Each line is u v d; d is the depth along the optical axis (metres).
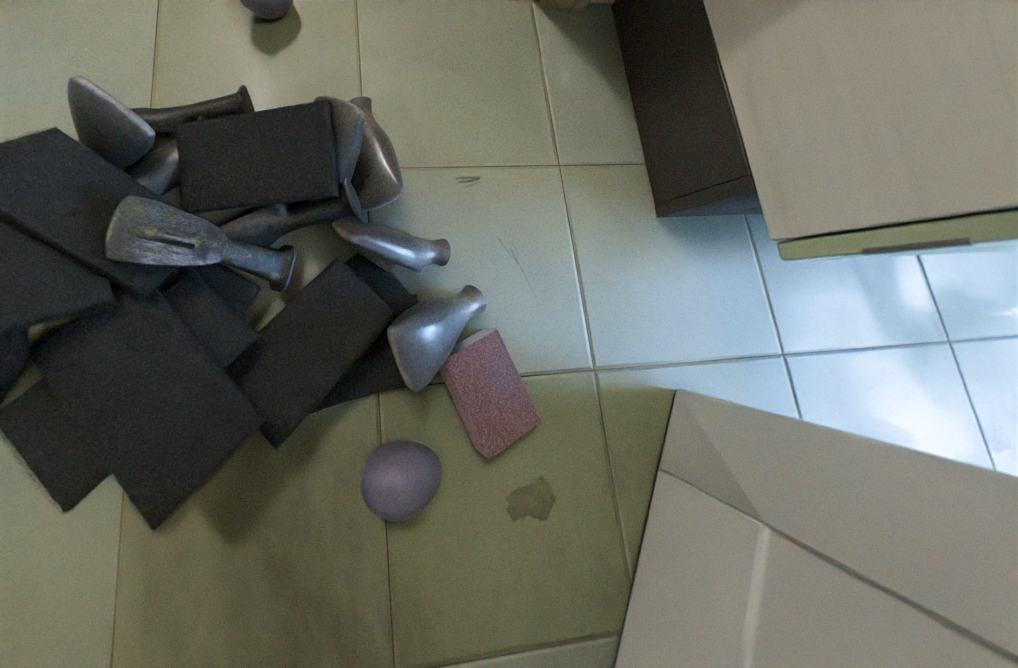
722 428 0.308
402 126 0.395
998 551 0.175
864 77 0.241
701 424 0.325
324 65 0.400
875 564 0.206
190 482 0.220
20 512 0.292
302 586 0.302
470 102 0.410
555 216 0.393
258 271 0.310
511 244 0.381
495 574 0.318
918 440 0.385
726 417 0.309
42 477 0.214
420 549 0.316
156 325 0.254
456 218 0.381
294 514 0.312
